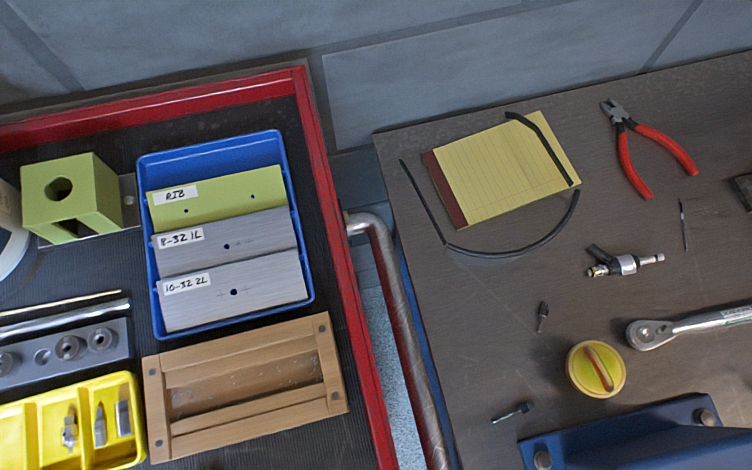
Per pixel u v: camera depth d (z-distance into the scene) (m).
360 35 0.481
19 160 0.432
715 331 0.554
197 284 0.385
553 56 0.593
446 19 0.492
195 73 0.478
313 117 0.428
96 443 0.355
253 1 0.416
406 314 0.494
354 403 0.372
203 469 0.358
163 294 0.383
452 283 0.569
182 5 0.403
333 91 0.550
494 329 0.553
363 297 1.423
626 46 0.612
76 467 0.356
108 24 0.403
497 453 0.514
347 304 0.375
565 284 0.569
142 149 0.436
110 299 0.395
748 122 0.635
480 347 0.547
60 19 0.389
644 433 0.510
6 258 0.389
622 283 0.570
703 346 0.549
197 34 0.433
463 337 0.550
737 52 0.690
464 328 0.553
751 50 0.668
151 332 0.387
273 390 0.365
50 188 0.406
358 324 0.371
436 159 0.610
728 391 0.535
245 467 0.358
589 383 0.498
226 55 0.463
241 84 0.435
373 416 0.351
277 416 0.350
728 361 0.544
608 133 0.629
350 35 0.477
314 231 0.413
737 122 0.635
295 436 0.365
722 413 0.528
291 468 0.358
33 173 0.377
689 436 0.440
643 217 0.595
